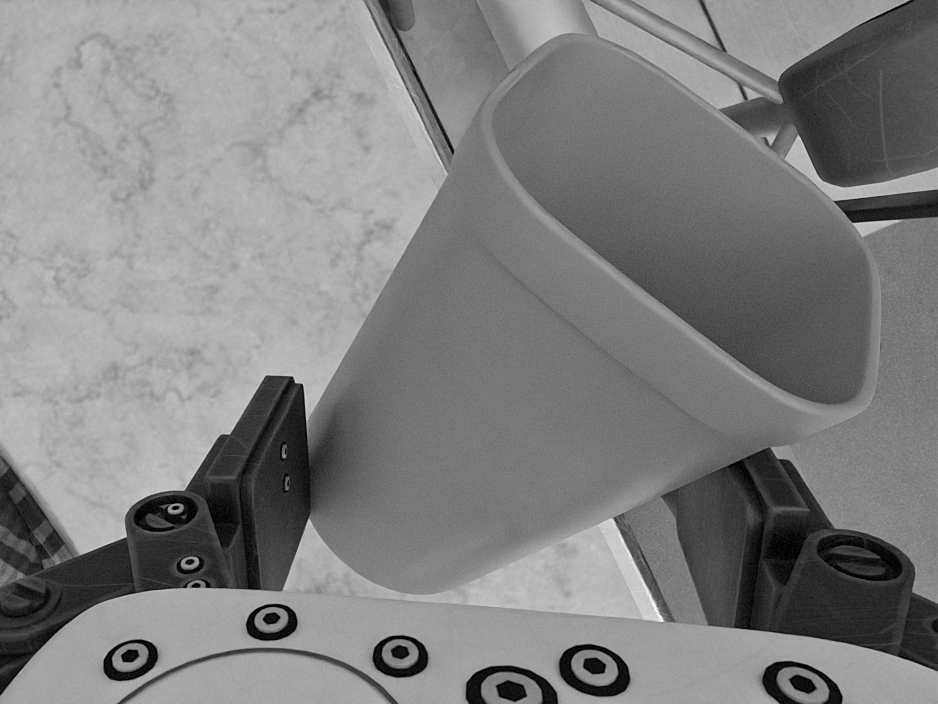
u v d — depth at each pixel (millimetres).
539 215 99
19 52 296
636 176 153
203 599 93
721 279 152
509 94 120
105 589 114
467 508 137
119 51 291
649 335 99
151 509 126
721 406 100
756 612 115
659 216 154
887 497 1121
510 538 139
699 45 505
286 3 282
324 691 77
